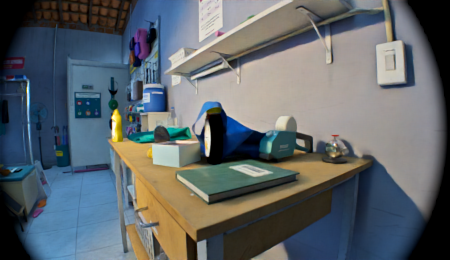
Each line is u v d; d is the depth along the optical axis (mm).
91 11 3678
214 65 1150
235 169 427
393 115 514
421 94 448
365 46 563
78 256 1229
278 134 553
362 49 572
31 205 1779
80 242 1397
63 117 4012
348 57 611
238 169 426
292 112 809
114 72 3610
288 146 586
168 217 374
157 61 2217
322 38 632
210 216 256
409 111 478
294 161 574
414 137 470
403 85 487
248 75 1017
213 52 971
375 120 557
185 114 1688
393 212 514
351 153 622
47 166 3662
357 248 599
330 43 653
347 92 623
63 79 3968
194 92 1530
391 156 522
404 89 485
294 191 338
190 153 562
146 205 526
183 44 1662
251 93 1004
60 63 3910
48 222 1634
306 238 769
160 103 1954
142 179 446
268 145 544
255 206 284
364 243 581
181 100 1746
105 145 3584
